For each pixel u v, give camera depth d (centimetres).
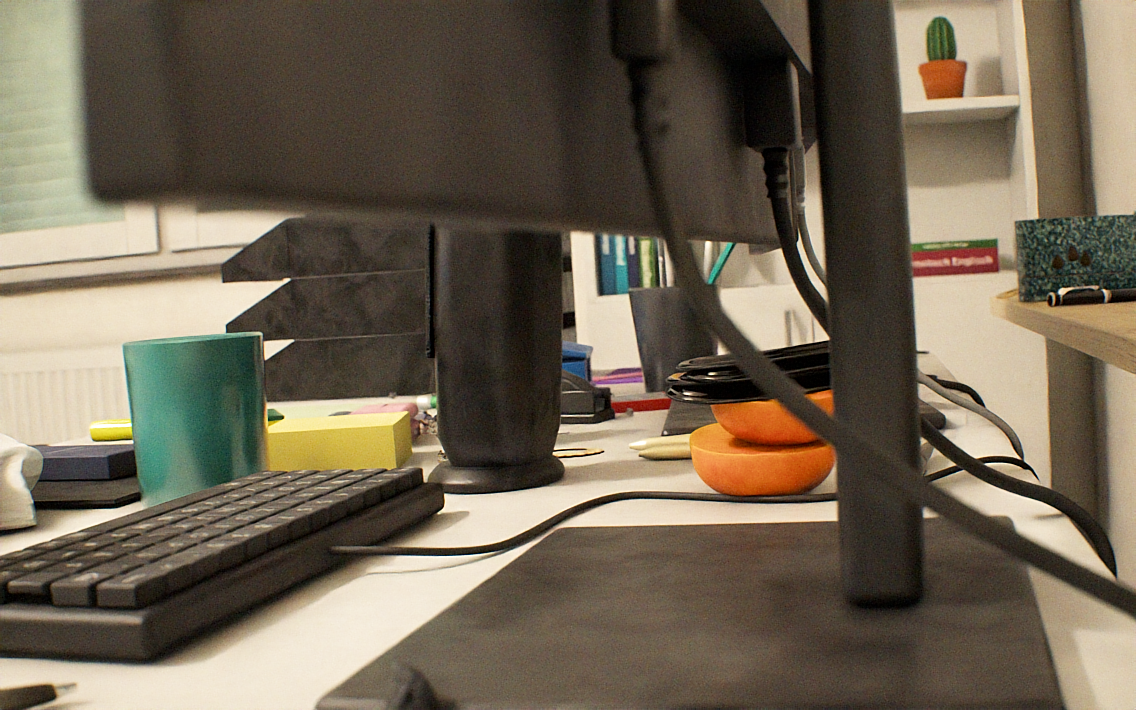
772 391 29.4
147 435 73.7
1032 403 228.4
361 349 147.9
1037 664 32.9
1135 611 29.3
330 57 17.0
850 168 38.8
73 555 49.0
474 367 75.3
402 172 19.2
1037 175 255.0
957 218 255.6
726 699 32.4
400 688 32.5
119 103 13.5
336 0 17.2
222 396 73.7
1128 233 133.1
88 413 287.7
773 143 52.7
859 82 38.5
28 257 313.4
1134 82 198.1
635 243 244.0
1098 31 223.6
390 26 18.9
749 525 54.5
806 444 66.6
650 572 47.1
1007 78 242.6
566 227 28.7
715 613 40.8
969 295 229.1
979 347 229.5
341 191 17.2
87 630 42.9
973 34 252.2
